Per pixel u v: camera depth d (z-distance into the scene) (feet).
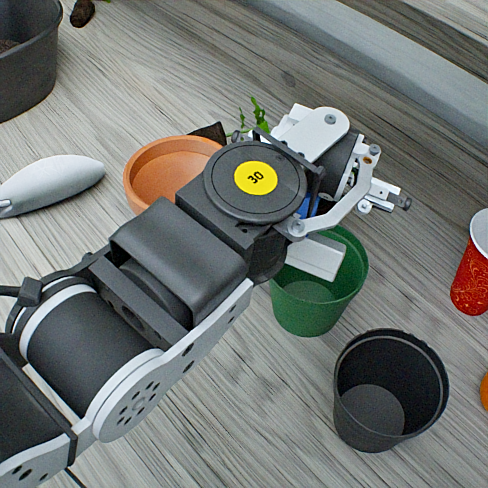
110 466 1.514
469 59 1.675
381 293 1.933
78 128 2.470
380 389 1.683
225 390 1.685
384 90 2.062
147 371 0.864
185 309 0.977
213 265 0.975
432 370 1.475
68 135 2.438
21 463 0.719
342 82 2.216
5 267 1.954
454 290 1.871
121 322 0.941
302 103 2.495
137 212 1.746
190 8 2.782
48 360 0.882
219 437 1.587
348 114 2.292
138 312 0.969
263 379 1.713
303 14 2.513
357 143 1.228
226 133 2.463
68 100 2.611
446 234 2.120
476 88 1.993
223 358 1.756
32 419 0.818
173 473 1.511
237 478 1.508
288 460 1.547
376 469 1.530
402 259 2.034
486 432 1.600
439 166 2.035
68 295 0.930
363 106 2.195
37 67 2.379
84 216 2.124
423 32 1.762
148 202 1.948
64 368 0.868
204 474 1.513
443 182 2.061
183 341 0.943
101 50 2.916
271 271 1.229
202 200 1.031
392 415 1.627
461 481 1.501
